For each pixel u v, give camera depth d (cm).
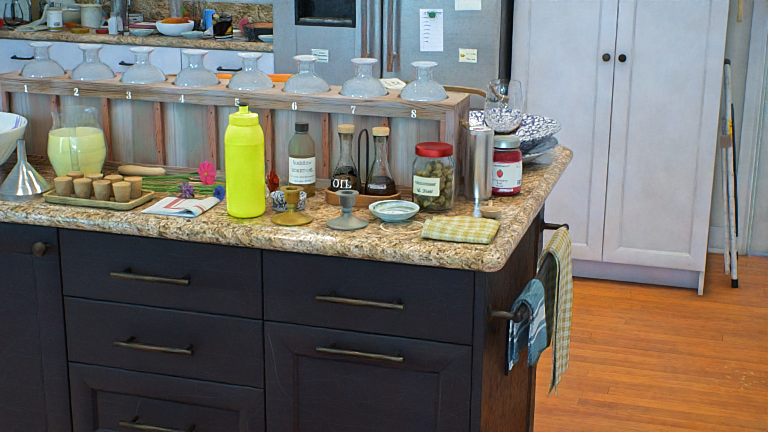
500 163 228.4
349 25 434.4
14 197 224.0
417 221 212.5
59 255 225.2
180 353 217.8
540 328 216.7
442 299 203.1
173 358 223.3
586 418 337.3
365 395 213.6
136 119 244.8
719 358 382.3
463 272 200.5
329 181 234.5
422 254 198.3
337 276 208.0
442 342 205.8
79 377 231.3
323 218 213.9
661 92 426.1
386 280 205.3
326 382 215.3
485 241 198.3
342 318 210.0
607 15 423.9
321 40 439.7
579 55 431.5
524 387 262.5
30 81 249.2
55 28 501.2
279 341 215.2
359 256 202.2
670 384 361.5
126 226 214.5
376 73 436.6
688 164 430.2
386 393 212.2
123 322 224.6
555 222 451.5
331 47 439.2
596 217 445.4
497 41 421.3
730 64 476.1
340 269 207.5
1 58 506.3
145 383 226.9
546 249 237.0
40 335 231.5
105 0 551.6
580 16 427.6
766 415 340.3
